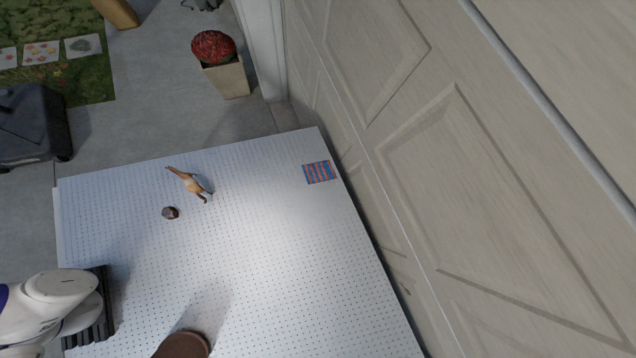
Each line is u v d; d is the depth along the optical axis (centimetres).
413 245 59.1
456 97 31.1
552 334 29.0
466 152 32.3
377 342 71.7
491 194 30.6
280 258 79.2
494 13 22.7
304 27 83.8
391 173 58.0
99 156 176.1
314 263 78.6
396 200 59.5
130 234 82.0
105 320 70.3
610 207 19.4
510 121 24.9
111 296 76.2
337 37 59.9
